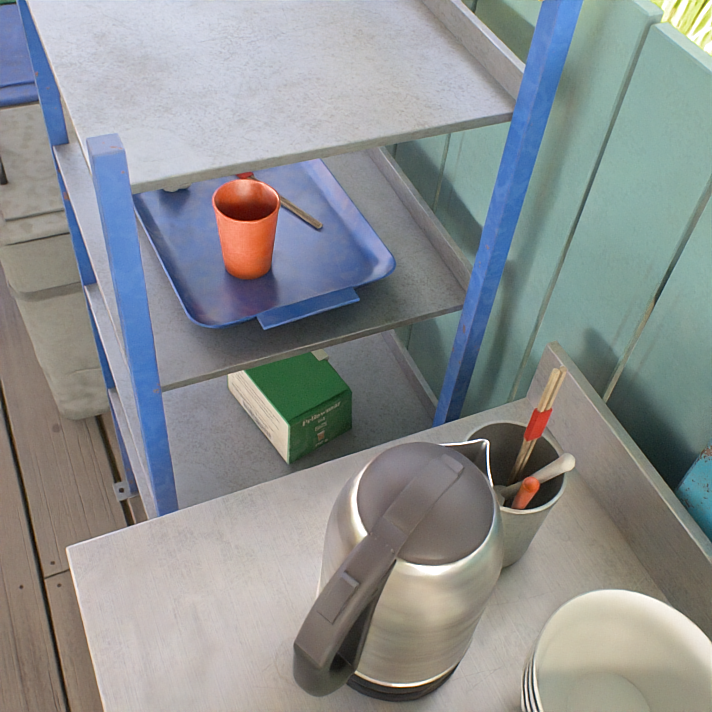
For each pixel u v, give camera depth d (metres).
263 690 0.691
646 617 0.670
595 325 0.877
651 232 0.762
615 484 0.807
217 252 0.997
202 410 1.168
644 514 0.776
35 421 1.873
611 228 0.813
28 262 1.485
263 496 0.811
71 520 1.721
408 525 0.549
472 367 1.048
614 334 0.851
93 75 0.762
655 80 0.709
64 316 1.620
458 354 1.028
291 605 0.741
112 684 0.683
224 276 0.971
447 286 1.000
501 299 1.045
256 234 0.912
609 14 0.740
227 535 0.780
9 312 2.078
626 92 0.745
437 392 1.303
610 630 0.683
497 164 0.973
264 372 1.106
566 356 0.847
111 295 0.940
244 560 0.766
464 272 0.986
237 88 0.770
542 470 0.727
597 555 0.802
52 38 0.797
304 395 1.087
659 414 0.818
